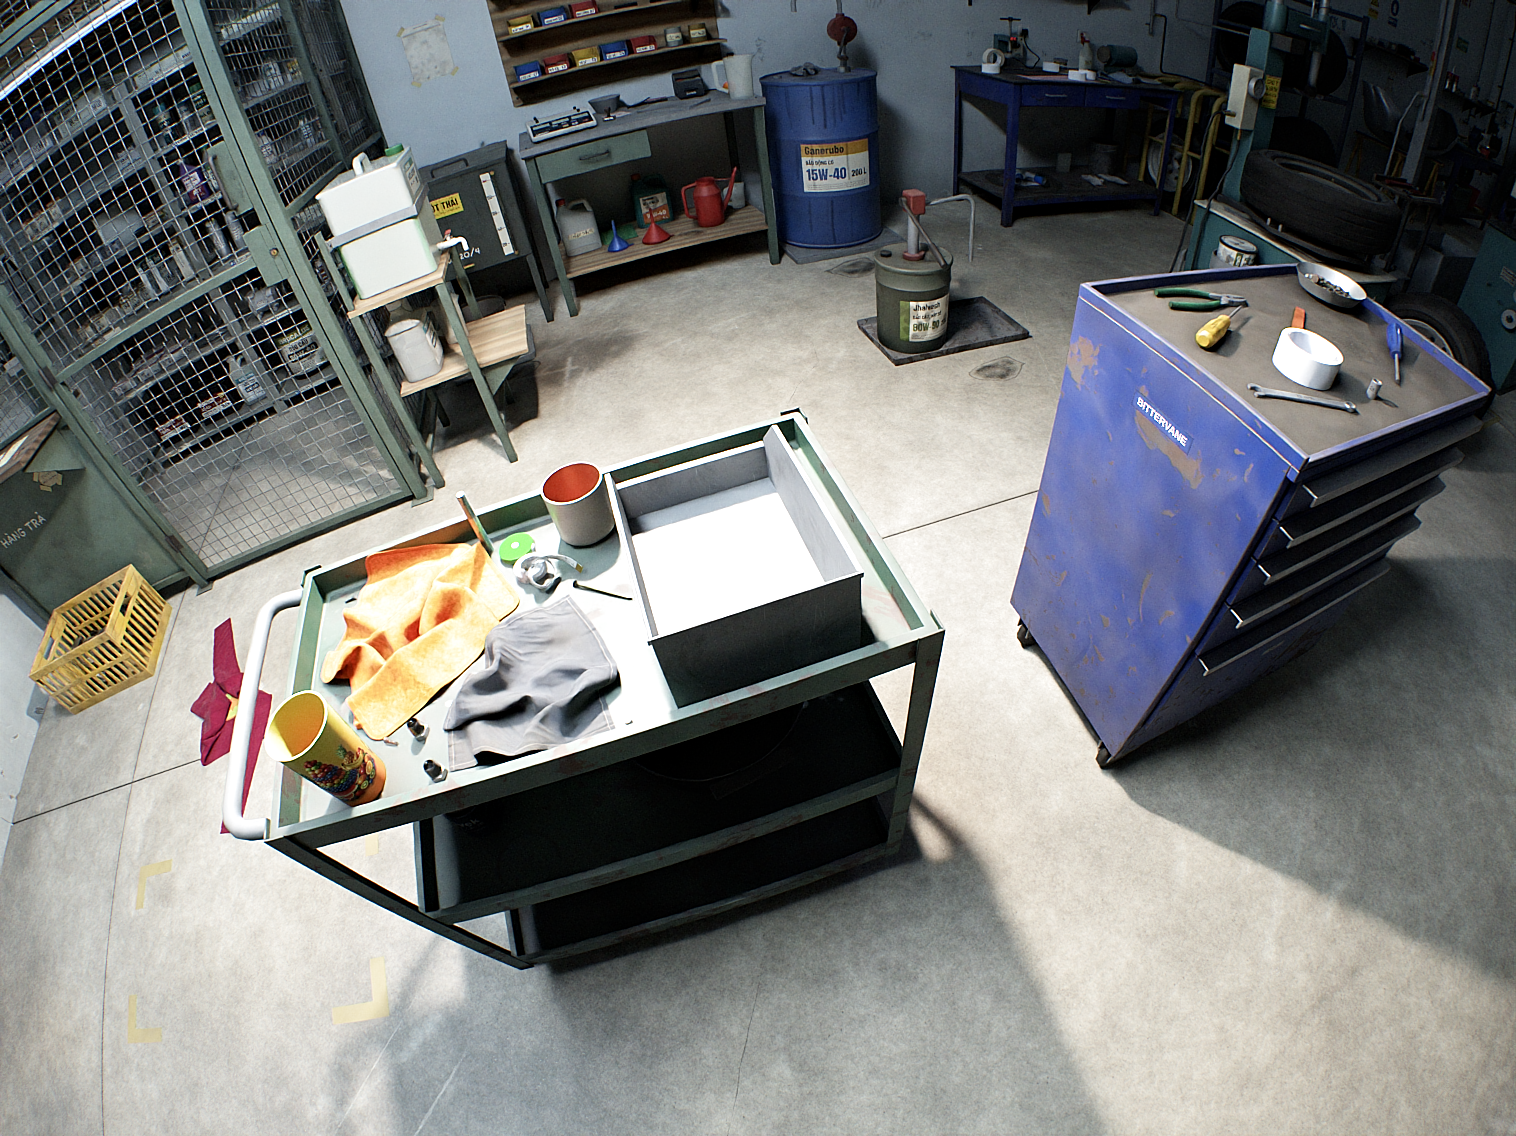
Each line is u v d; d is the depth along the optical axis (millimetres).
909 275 2193
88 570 1840
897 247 2337
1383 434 648
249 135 1184
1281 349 745
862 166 2840
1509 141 3714
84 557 1798
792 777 962
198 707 1723
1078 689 1308
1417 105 3463
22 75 1005
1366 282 1593
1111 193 3258
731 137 3028
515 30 2226
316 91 1676
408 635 753
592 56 2424
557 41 2444
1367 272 1638
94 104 1477
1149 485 918
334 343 1714
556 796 979
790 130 2705
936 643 664
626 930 1105
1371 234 1447
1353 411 690
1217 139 3290
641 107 2666
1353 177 1603
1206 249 2098
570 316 3015
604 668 695
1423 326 1611
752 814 932
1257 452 688
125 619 1774
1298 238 1656
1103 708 1229
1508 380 2070
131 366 2531
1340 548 871
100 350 1366
